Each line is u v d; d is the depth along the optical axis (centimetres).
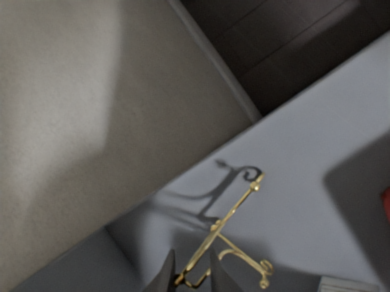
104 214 40.1
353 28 104.3
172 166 58.0
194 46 107.1
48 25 51.4
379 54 25.1
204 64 104.6
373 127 26.2
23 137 36.5
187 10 120.0
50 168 37.3
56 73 46.9
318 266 29.7
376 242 27.7
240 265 32.0
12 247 28.7
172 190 32.7
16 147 35.0
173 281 23.5
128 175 47.6
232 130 91.3
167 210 33.3
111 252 34.5
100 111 50.5
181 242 33.5
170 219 33.4
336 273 29.3
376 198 27.1
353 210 27.9
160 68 76.5
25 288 25.1
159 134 60.4
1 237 28.3
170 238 33.8
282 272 30.9
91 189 40.6
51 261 30.0
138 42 75.0
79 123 45.3
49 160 37.8
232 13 115.5
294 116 28.1
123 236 35.4
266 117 29.0
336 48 107.2
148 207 33.9
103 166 44.5
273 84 115.8
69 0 61.0
